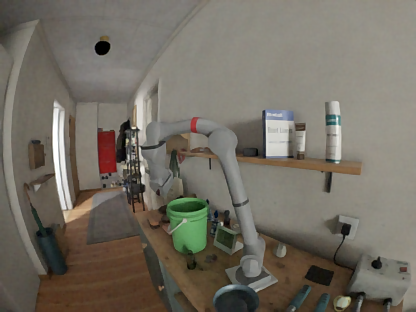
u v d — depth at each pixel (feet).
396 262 0.612
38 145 3.518
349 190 1.401
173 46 4.914
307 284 1.203
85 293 2.530
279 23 1.809
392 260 0.674
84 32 3.314
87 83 7.631
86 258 4.025
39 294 1.514
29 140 3.020
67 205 7.579
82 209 8.106
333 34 1.235
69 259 3.631
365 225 1.193
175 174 4.614
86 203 9.176
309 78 1.677
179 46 4.521
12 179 1.948
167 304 2.325
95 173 12.342
